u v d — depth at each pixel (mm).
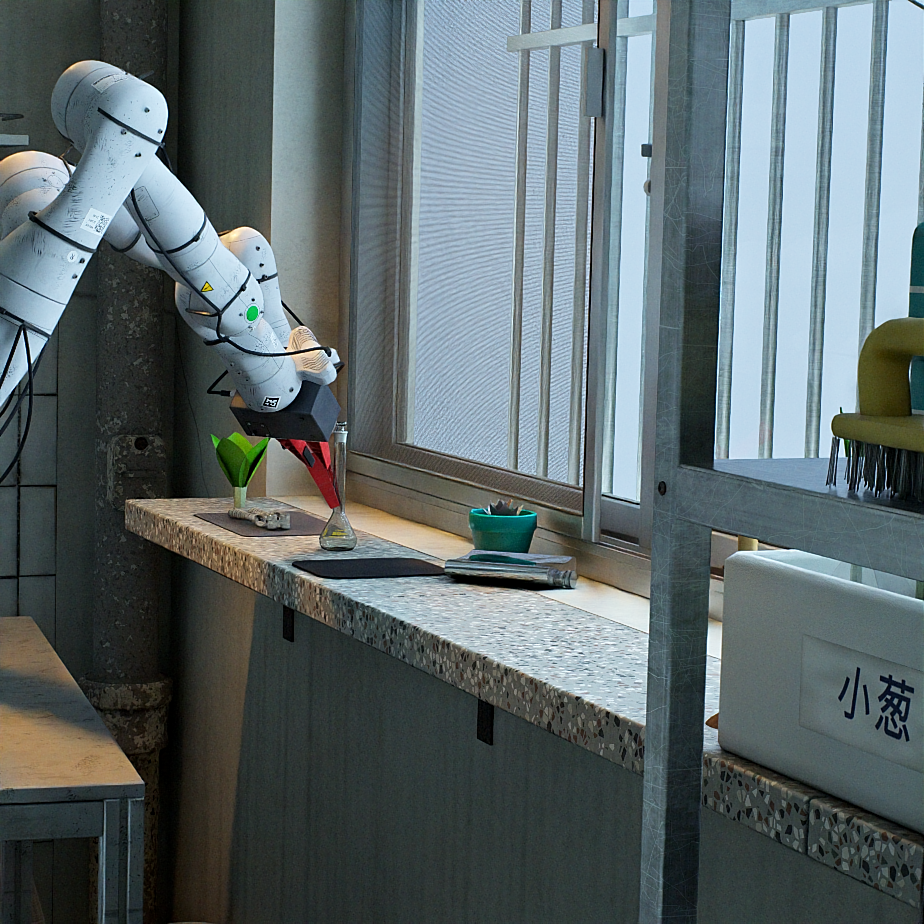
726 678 1872
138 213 2495
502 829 2778
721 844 2298
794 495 1137
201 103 3840
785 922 2190
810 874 2148
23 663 2939
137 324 3834
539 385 2928
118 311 3830
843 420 1130
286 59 3508
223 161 3736
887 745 1662
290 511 3371
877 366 1129
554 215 2882
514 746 2743
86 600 3986
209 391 2863
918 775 1628
